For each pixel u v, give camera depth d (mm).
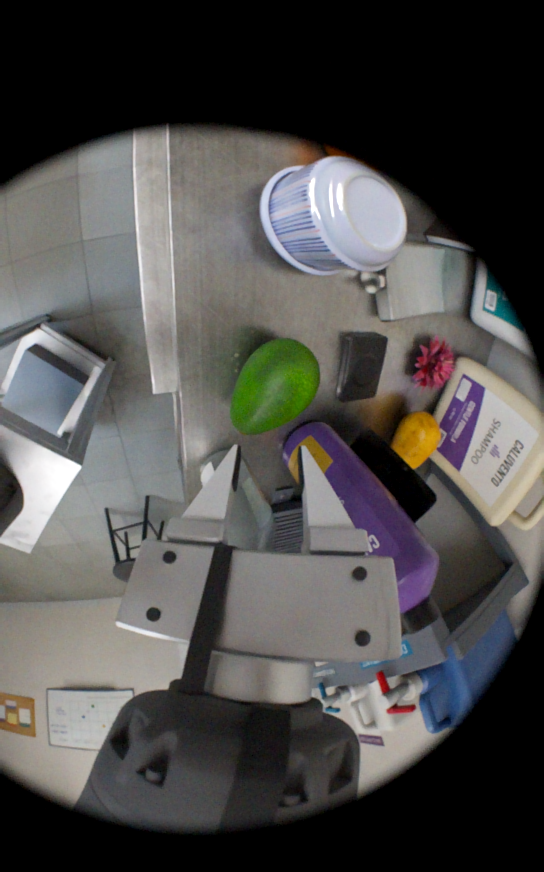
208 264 159
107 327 879
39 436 415
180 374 223
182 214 126
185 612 90
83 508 1561
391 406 295
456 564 393
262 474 340
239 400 209
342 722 55
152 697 71
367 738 571
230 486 140
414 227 120
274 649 75
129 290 797
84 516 1616
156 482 1528
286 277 172
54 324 811
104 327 876
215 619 80
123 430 1234
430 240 123
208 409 255
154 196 136
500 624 189
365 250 92
